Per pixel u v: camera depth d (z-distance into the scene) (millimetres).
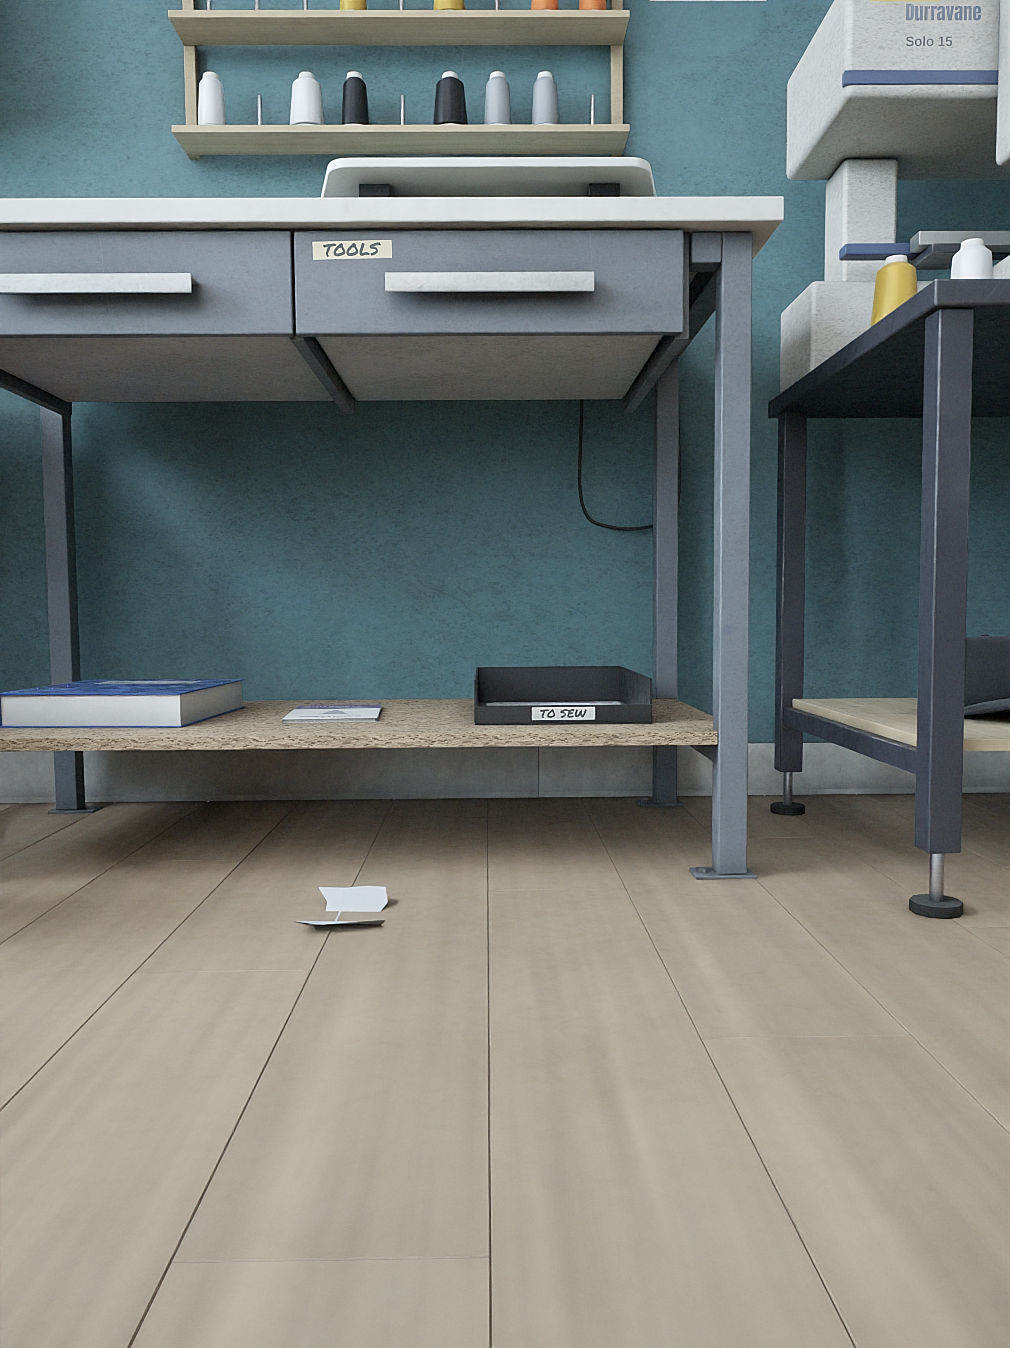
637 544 1949
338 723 1497
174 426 1922
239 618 1949
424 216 1275
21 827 1742
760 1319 523
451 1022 903
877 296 1377
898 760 1289
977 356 1375
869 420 1939
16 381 1599
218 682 1663
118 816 1829
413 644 1957
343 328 1302
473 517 1941
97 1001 959
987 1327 516
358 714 1565
